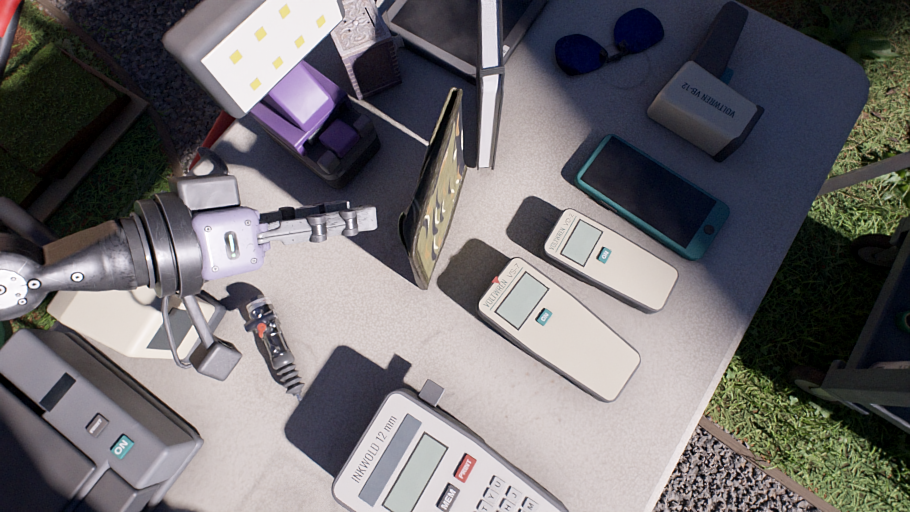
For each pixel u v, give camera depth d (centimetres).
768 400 116.2
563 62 56.2
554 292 46.2
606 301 49.1
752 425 114.8
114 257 27.0
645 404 46.4
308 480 45.2
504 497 40.2
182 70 144.5
